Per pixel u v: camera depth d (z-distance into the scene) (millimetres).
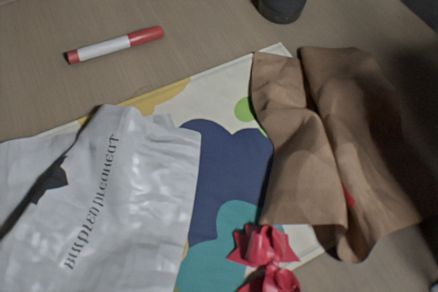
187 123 492
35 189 435
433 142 485
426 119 505
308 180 401
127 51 565
